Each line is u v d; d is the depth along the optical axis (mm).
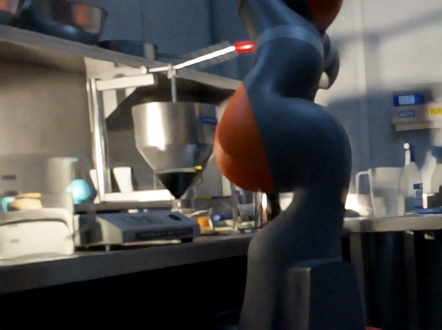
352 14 2795
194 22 2885
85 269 1378
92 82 2199
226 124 1331
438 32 2696
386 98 2778
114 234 1503
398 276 2818
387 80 2772
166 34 2723
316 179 1322
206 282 2908
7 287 1217
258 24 1476
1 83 2050
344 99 2832
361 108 2811
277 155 1302
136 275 2535
